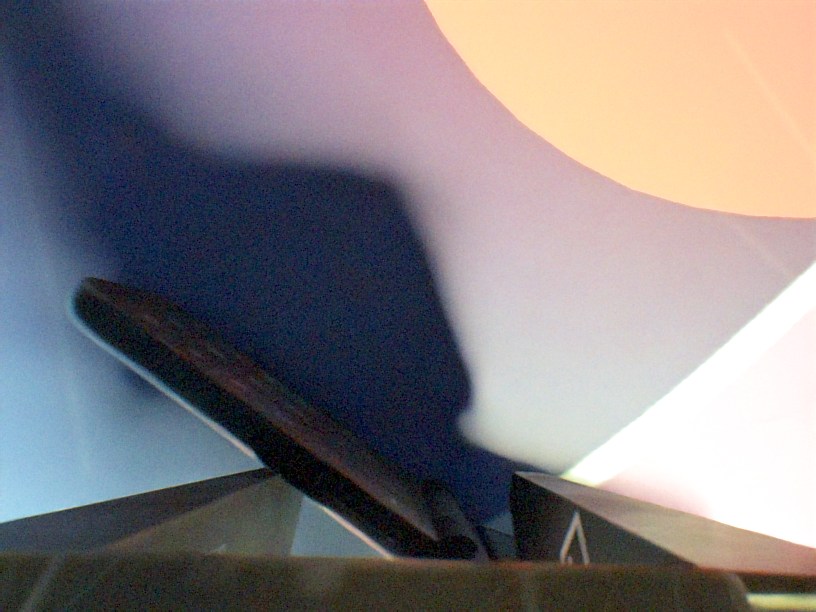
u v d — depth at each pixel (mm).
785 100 190
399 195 183
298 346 177
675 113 188
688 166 187
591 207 184
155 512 71
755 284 184
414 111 185
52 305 176
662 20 191
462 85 186
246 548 97
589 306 181
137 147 181
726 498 177
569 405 178
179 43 185
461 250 182
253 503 100
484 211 183
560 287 182
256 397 132
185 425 174
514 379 179
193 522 73
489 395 178
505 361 179
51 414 173
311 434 136
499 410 178
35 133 180
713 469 178
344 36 187
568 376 179
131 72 183
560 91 187
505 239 182
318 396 176
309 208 181
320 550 172
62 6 184
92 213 179
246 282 178
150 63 184
